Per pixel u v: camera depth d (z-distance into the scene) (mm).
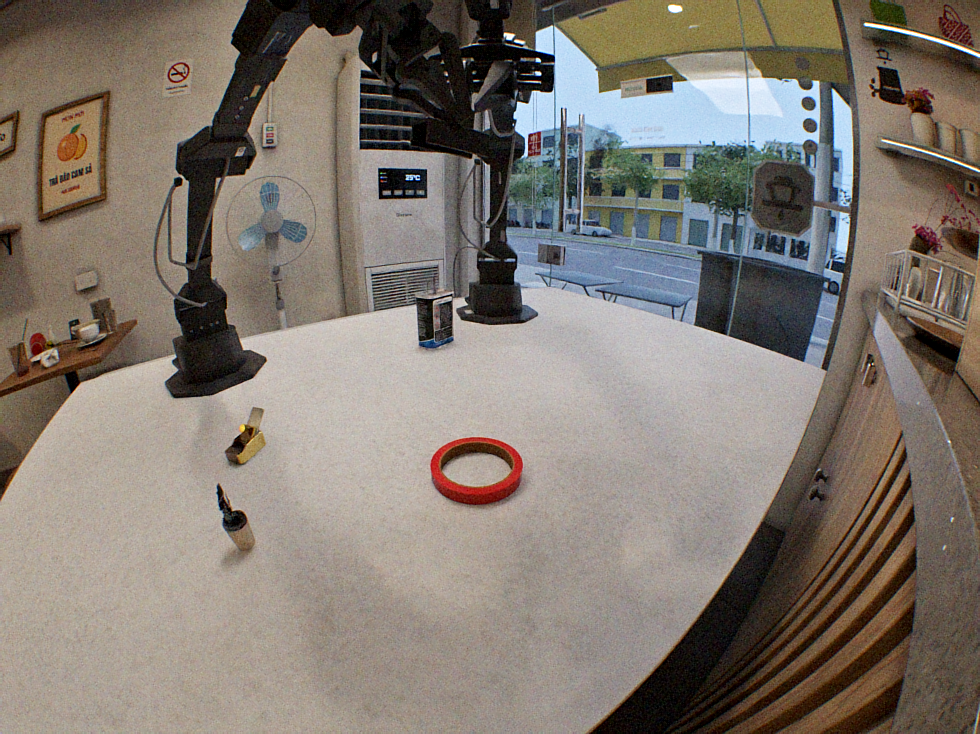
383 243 1669
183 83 1012
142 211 1137
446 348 728
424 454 409
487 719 154
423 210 1732
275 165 1472
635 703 588
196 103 1102
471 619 223
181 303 497
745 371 627
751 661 349
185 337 531
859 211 632
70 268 960
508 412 498
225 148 334
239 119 308
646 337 808
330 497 335
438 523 312
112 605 162
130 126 934
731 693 297
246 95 279
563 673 182
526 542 292
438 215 1791
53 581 146
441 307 702
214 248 1430
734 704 270
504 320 881
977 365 103
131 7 596
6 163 486
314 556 266
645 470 376
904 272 328
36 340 768
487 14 289
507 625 219
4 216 561
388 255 1705
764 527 1047
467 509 330
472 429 459
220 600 207
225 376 573
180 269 1352
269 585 231
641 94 1153
